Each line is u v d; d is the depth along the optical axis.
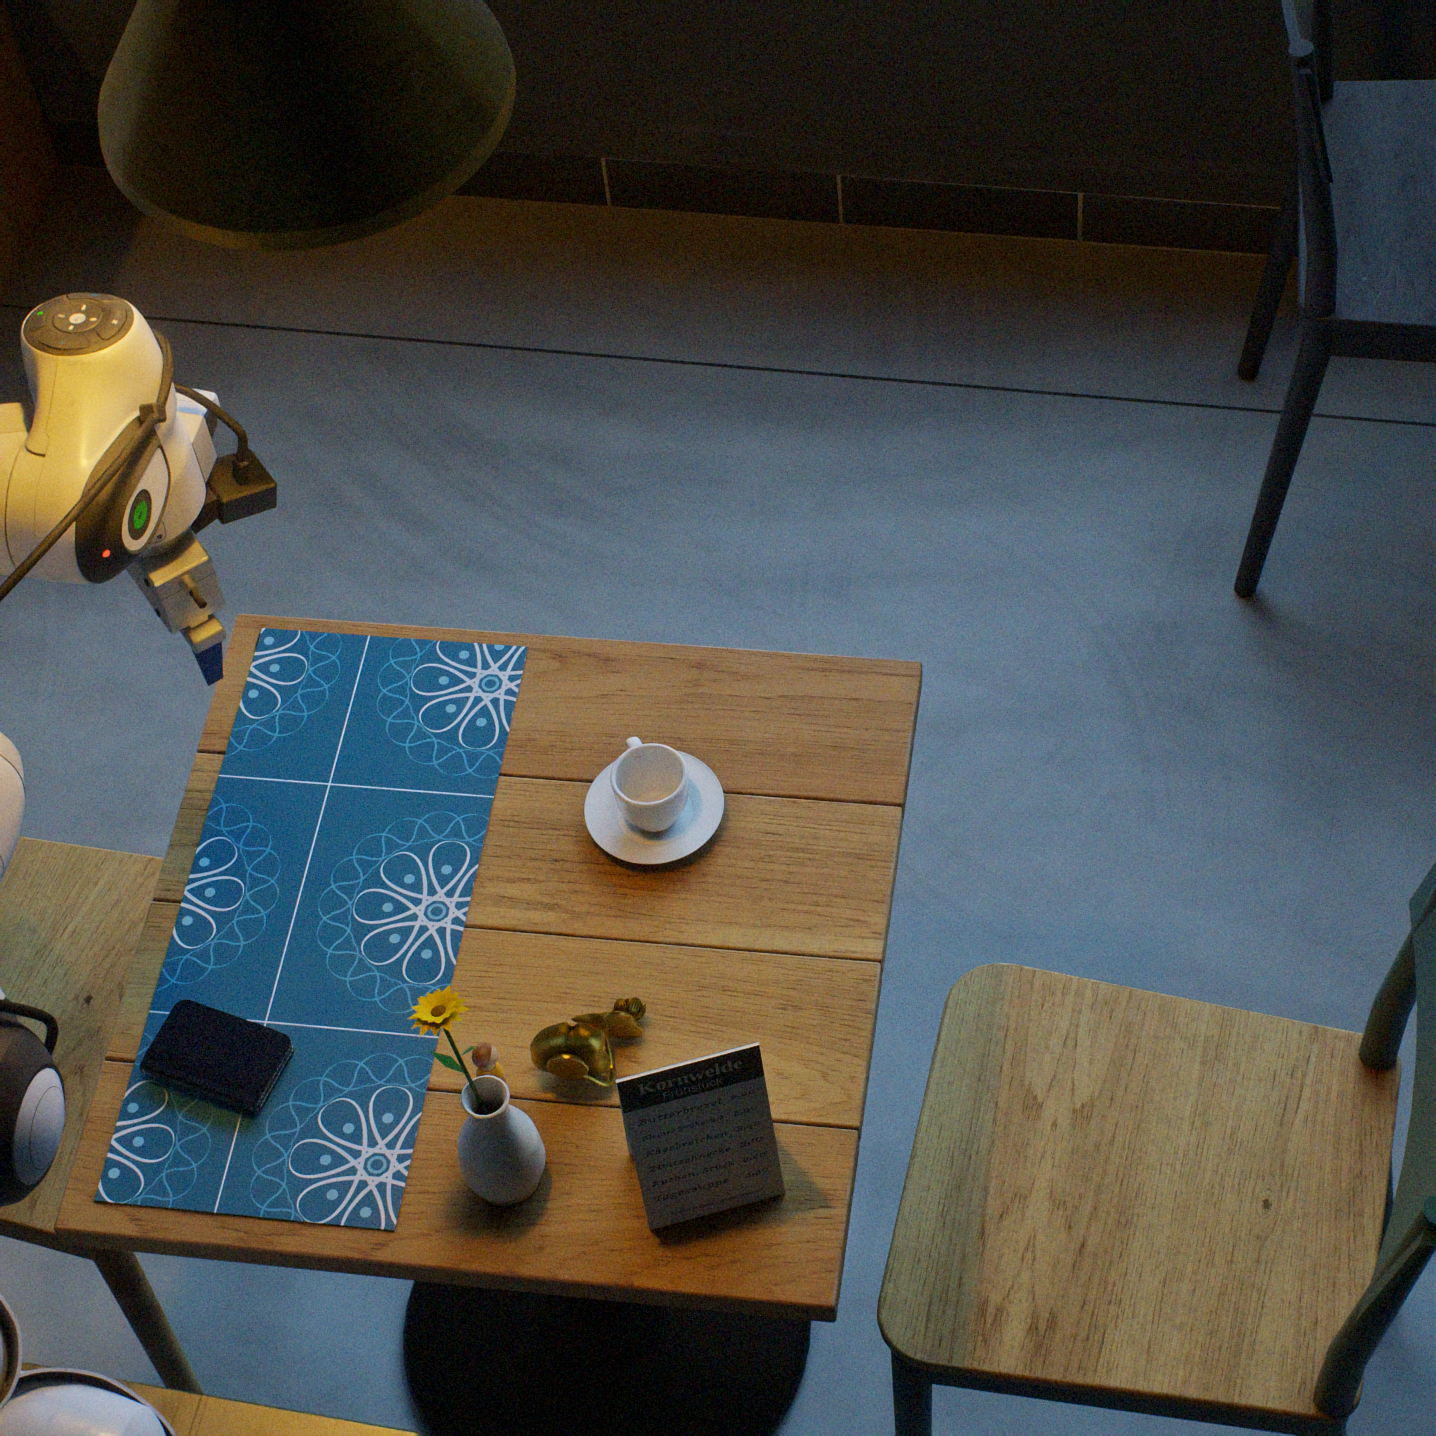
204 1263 3.124
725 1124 2.232
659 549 3.645
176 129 1.667
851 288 3.878
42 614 3.651
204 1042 2.393
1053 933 3.290
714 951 2.432
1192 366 3.760
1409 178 3.278
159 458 1.930
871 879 2.462
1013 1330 2.523
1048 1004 2.705
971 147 3.795
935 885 3.336
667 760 2.489
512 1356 3.015
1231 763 3.405
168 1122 2.371
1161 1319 2.519
